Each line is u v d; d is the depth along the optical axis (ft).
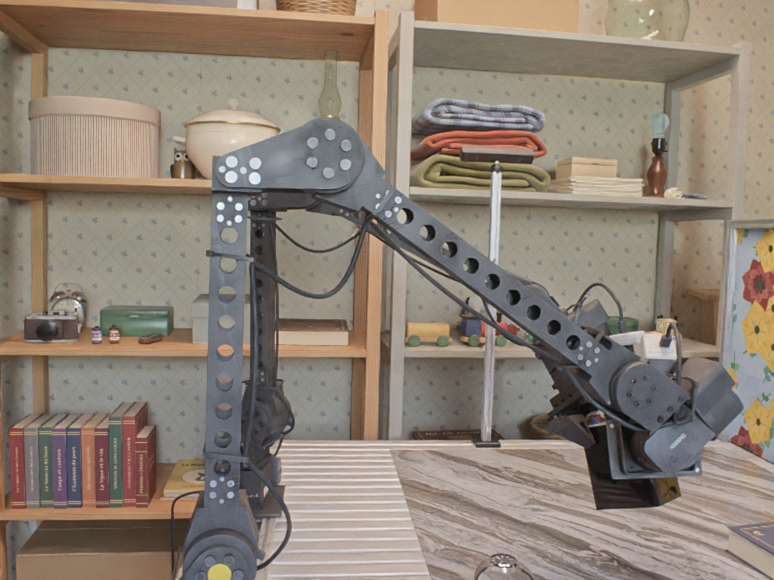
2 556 5.707
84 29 6.049
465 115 6.158
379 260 5.926
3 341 5.854
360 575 3.273
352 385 7.177
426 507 4.098
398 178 5.894
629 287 7.720
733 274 5.577
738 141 6.300
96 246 6.903
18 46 6.651
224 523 2.127
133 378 7.053
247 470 3.788
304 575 3.249
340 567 3.334
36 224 6.621
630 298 7.732
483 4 6.033
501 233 7.468
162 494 6.138
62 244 6.856
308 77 7.061
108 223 6.902
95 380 7.002
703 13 7.595
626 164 7.604
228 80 6.955
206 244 7.051
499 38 6.062
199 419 7.178
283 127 7.066
